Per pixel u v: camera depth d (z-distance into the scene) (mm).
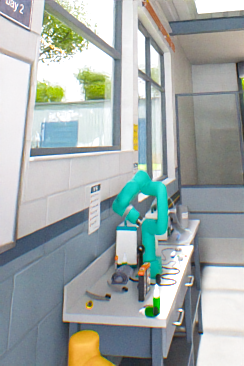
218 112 8731
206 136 8596
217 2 5477
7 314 1271
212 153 8444
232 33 6640
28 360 1367
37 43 1644
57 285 1628
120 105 3172
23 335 1354
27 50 1554
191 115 8144
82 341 957
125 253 2216
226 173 8246
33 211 1490
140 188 2151
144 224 2150
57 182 1714
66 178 1810
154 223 2111
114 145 3049
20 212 1400
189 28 5779
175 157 5324
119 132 3079
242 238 4985
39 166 1567
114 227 2443
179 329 2601
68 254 1759
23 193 1431
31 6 1610
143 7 4019
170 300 1733
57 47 12315
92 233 2069
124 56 3355
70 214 1815
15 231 1329
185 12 5437
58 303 1628
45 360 1480
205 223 5131
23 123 1452
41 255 1520
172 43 5836
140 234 2329
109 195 2409
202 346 2993
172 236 2933
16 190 1366
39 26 1673
